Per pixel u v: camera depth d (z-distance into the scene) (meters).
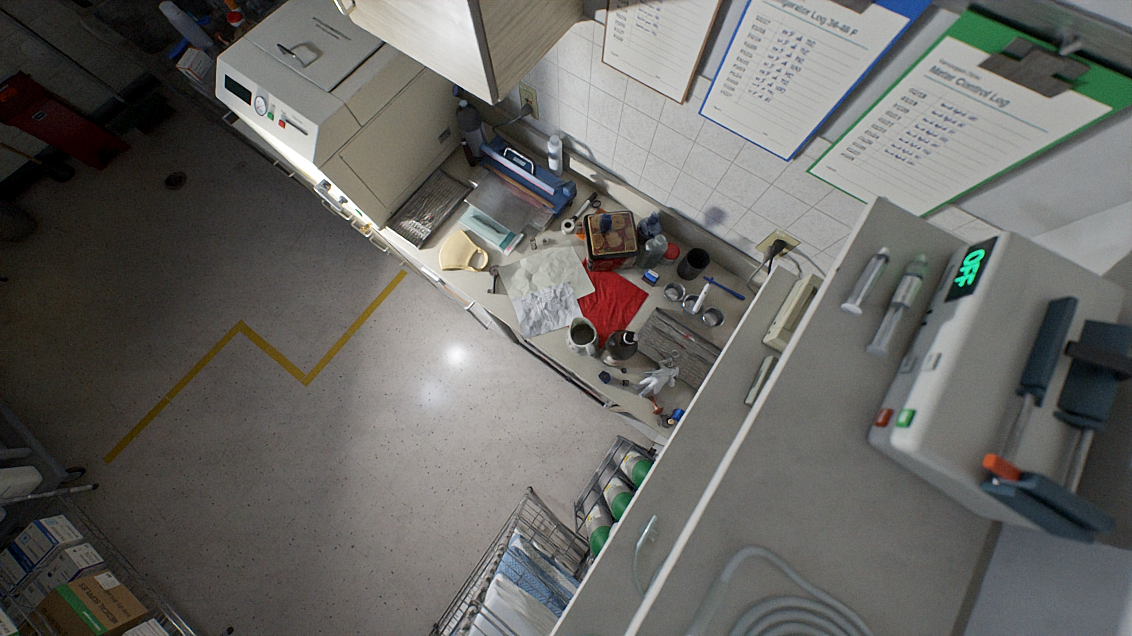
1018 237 0.431
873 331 0.472
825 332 0.472
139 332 2.094
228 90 0.943
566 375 1.876
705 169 0.921
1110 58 0.418
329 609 1.714
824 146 0.695
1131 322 0.422
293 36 0.931
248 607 1.719
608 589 0.618
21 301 2.152
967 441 0.369
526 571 1.154
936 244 0.505
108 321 2.114
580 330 1.130
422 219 1.247
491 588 0.958
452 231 1.241
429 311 2.114
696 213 1.081
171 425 1.950
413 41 0.693
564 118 1.093
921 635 0.382
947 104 0.529
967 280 0.436
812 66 0.591
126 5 1.623
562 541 1.784
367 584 1.741
